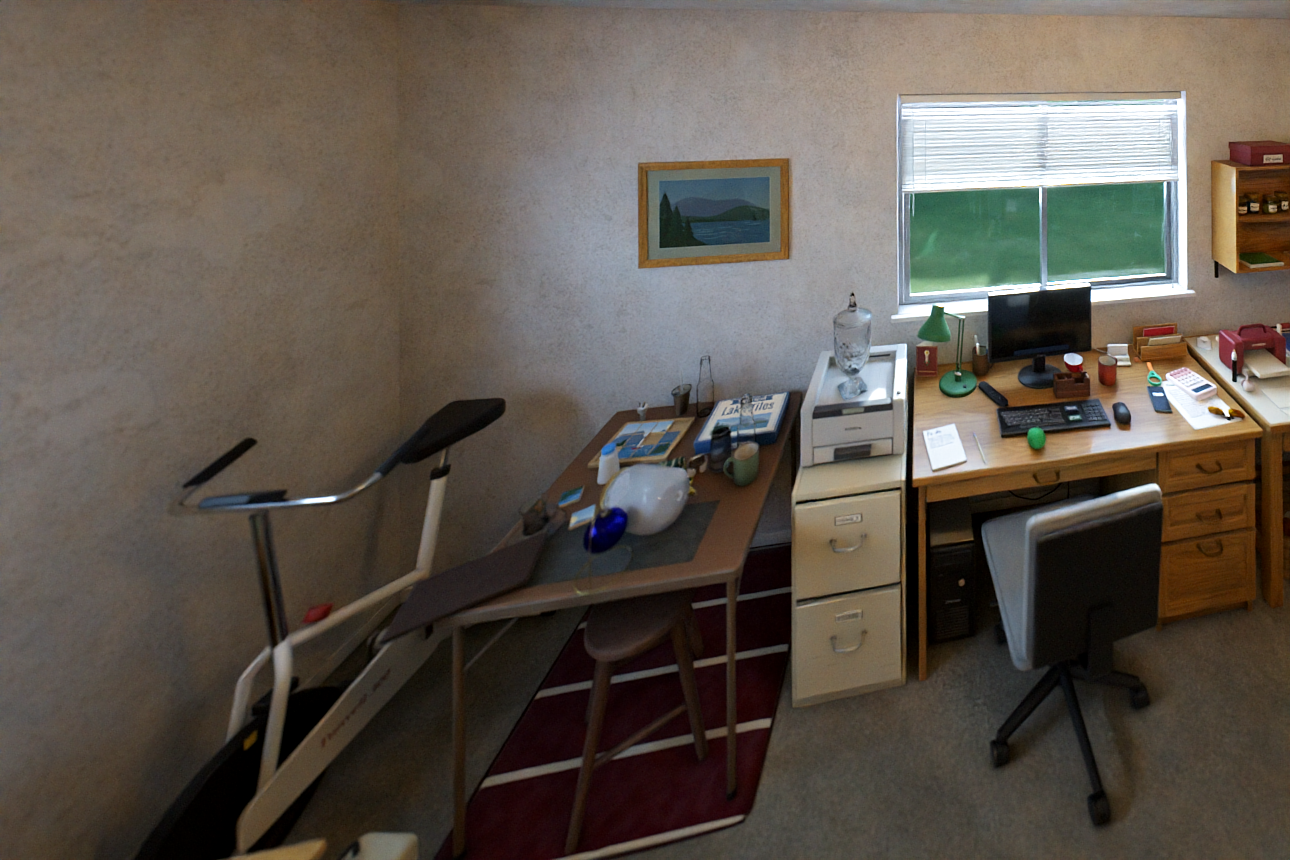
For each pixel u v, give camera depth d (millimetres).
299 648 1569
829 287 2139
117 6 1217
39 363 1107
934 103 2307
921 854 1258
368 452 1767
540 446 1952
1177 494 1758
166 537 1293
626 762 1423
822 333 2133
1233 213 2262
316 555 1614
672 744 1461
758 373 2089
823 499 1676
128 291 1232
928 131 2248
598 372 1987
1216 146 2452
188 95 1335
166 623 1292
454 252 1904
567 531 1440
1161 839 1280
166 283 1294
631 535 1427
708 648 1706
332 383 1660
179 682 1314
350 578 1710
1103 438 1748
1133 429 1792
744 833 1294
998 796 1358
